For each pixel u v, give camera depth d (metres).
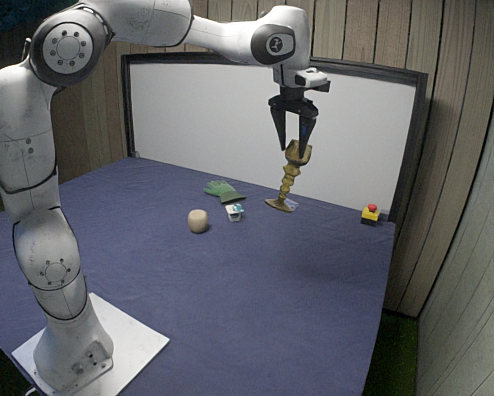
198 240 1.125
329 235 1.188
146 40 0.458
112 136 2.142
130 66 1.683
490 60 1.002
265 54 0.577
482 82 1.058
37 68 0.331
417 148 1.313
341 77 1.194
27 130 0.382
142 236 1.128
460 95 1.130
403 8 1.089
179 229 1.186
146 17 0.417
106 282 0.888
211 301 0.853
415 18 1.084
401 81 1.085
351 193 1.374
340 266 1.014
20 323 0.692
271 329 0.769
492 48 0.975
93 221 1.203
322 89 0.734
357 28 1.217
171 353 0.684
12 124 0.363
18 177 0.396
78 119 2.251
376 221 1.239
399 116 1.143
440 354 1.104
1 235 1.053
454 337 1.022
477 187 1.207
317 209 1.379
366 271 0.990
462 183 1.270
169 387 0.599
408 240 1.506
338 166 1.355
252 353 0.698
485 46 0.988
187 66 1.510
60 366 0.525
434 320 1.356
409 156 1.150
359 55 1.266
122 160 1.868
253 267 1.000
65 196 1.394
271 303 0.855
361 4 1.162
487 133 1.158
